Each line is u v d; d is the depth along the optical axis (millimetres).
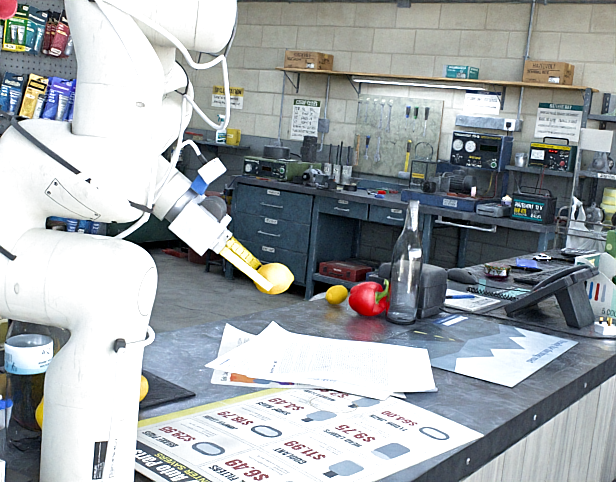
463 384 1578
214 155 8204
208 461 1107
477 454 1311
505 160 6256
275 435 1218
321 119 7353
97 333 787
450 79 6342
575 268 2293
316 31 7400
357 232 7194
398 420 1333
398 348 1771
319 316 1999
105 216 805
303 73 7513
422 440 1266
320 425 1276
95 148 783
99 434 809
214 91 8145
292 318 1953
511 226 5655
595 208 5707
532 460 1544
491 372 1666
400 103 6920
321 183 6416
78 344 792
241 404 1342
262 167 7058
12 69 3197
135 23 806
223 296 6579
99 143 783
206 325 1815
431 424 1334
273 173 6998
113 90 782
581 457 1827
